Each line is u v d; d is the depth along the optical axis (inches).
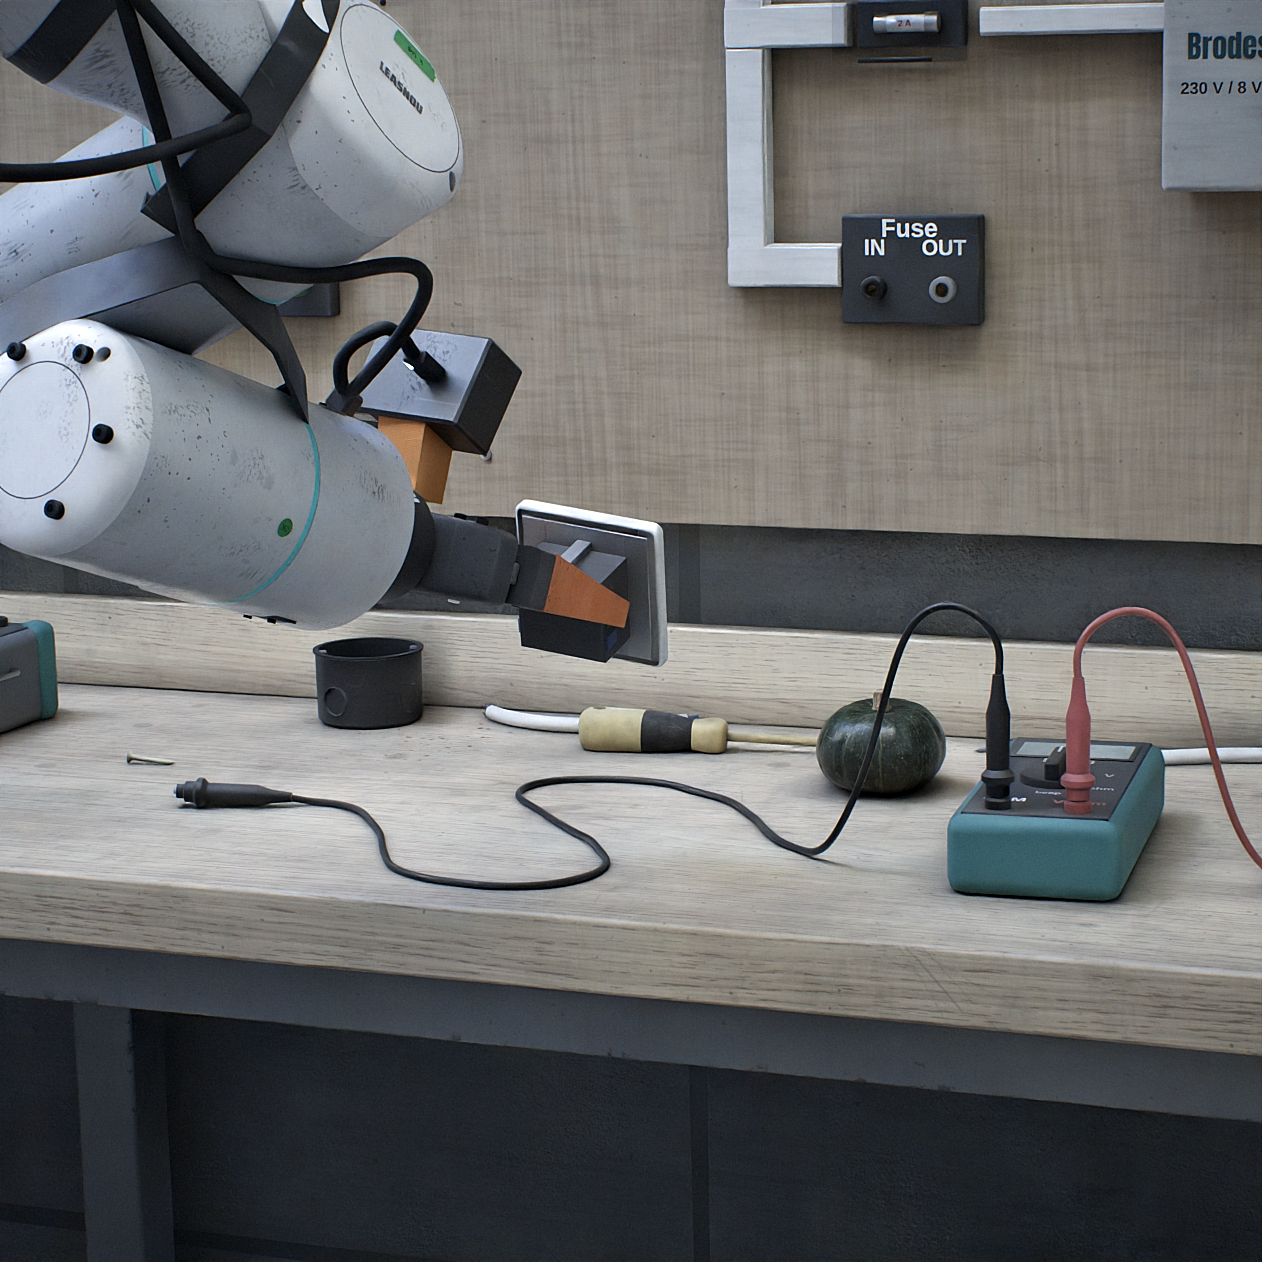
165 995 66.23
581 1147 81.27
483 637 78.67
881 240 71.58
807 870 63.10
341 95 47.78
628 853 64.73
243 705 80.14
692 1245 80.67
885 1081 60.68
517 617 78.60
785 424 73.84
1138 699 72.91
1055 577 73.88
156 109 47.11
